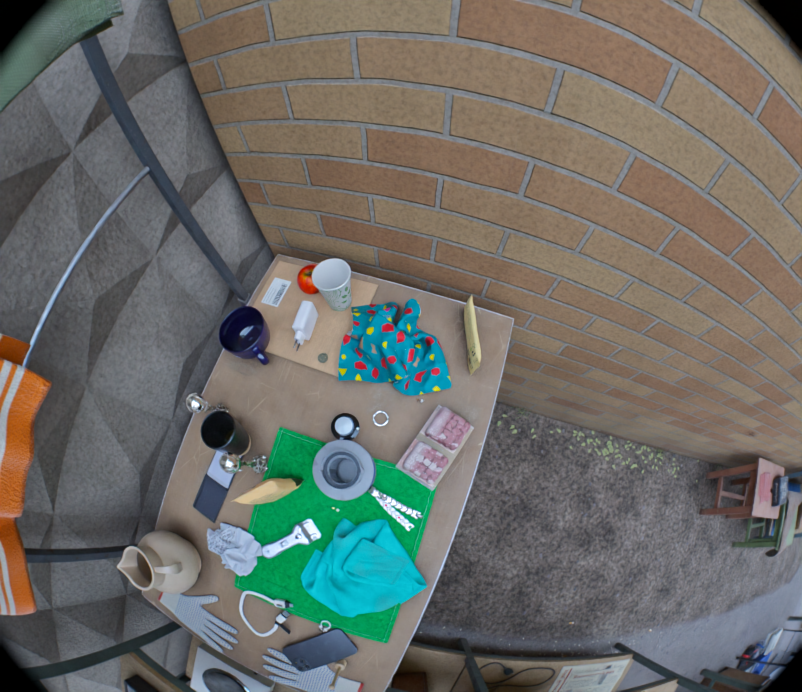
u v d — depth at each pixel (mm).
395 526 545
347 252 751
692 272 399
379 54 292
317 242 748
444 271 698
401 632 458
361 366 664
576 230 459
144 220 437
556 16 175
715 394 663
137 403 545
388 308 663
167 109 355
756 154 161
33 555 167
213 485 566
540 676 738
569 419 1299
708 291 408
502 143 373
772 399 516
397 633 457
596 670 701
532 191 429
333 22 250
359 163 489
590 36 180
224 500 558
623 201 366
